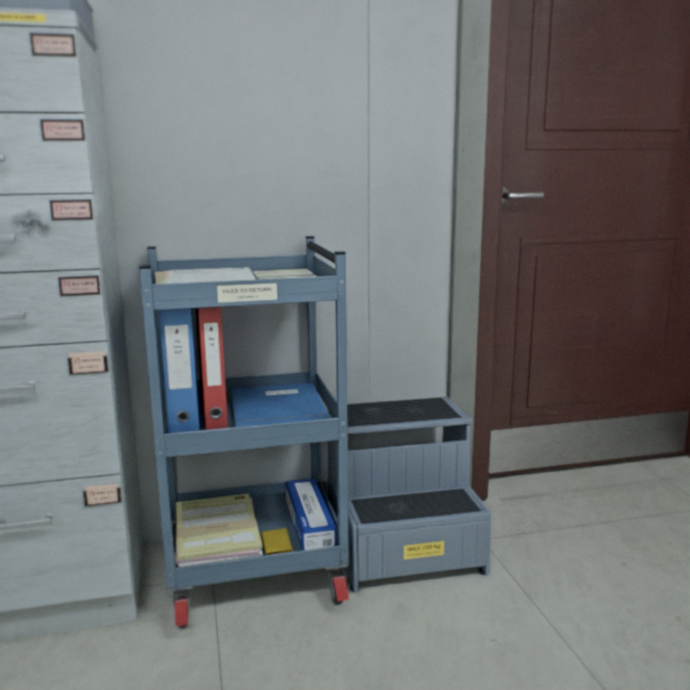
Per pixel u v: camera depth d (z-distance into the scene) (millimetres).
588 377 2443
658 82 2227
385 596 1789
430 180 1991
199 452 1582
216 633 1653
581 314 2373
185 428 1620
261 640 1627
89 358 1487
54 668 1542
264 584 1846
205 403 1620
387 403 2049
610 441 2538
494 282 2104
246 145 1849
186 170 1829
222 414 1637
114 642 1625
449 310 2110
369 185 1953
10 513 1533
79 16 1447
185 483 2046
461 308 2085
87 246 1432
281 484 2086
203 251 1891
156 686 1486
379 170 1949
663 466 2543
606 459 2554
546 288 2317
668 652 1574
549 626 1667
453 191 2014
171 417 1606
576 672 1515
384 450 1893
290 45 1812
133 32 1719
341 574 1771
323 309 2012
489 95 1957
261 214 1903
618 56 2173
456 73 1936
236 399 1849
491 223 2054
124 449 1670
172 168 1820
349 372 2080
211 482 2064
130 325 1895
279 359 2018
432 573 1888
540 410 2437
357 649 1594
